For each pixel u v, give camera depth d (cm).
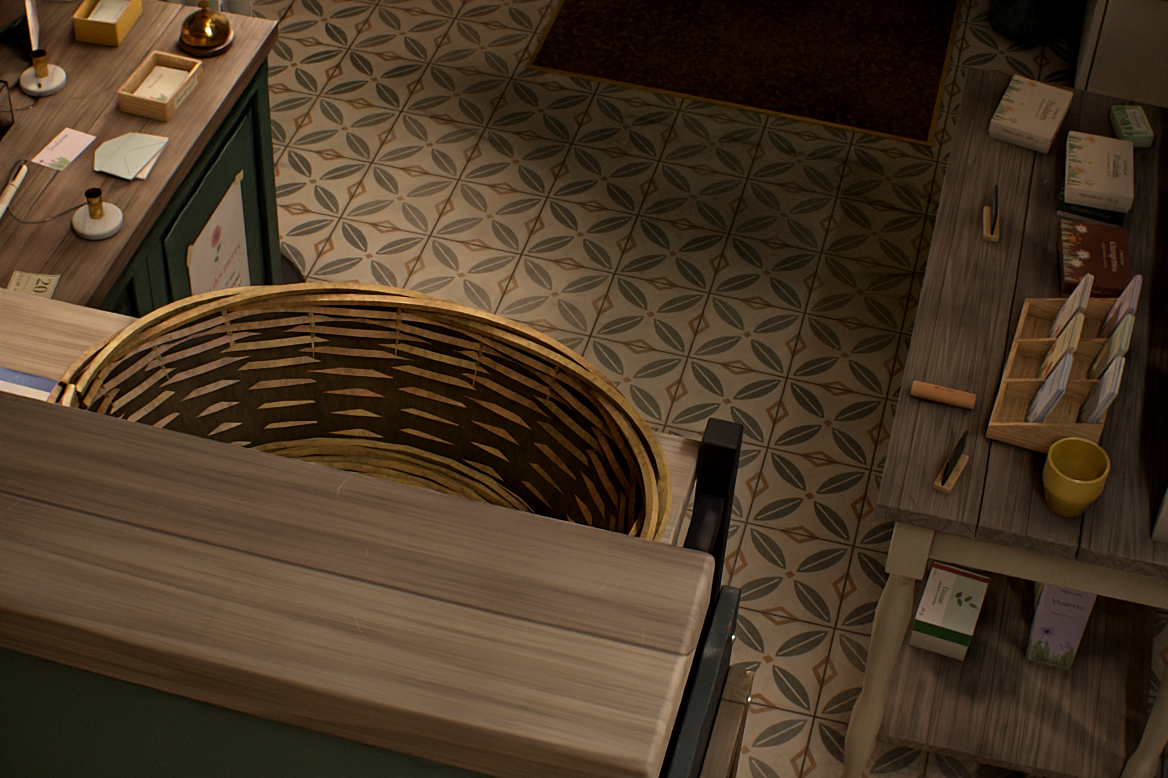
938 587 314.2
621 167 434.4
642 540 74.2
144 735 76.0
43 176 278.0
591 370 110.0
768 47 470.8
